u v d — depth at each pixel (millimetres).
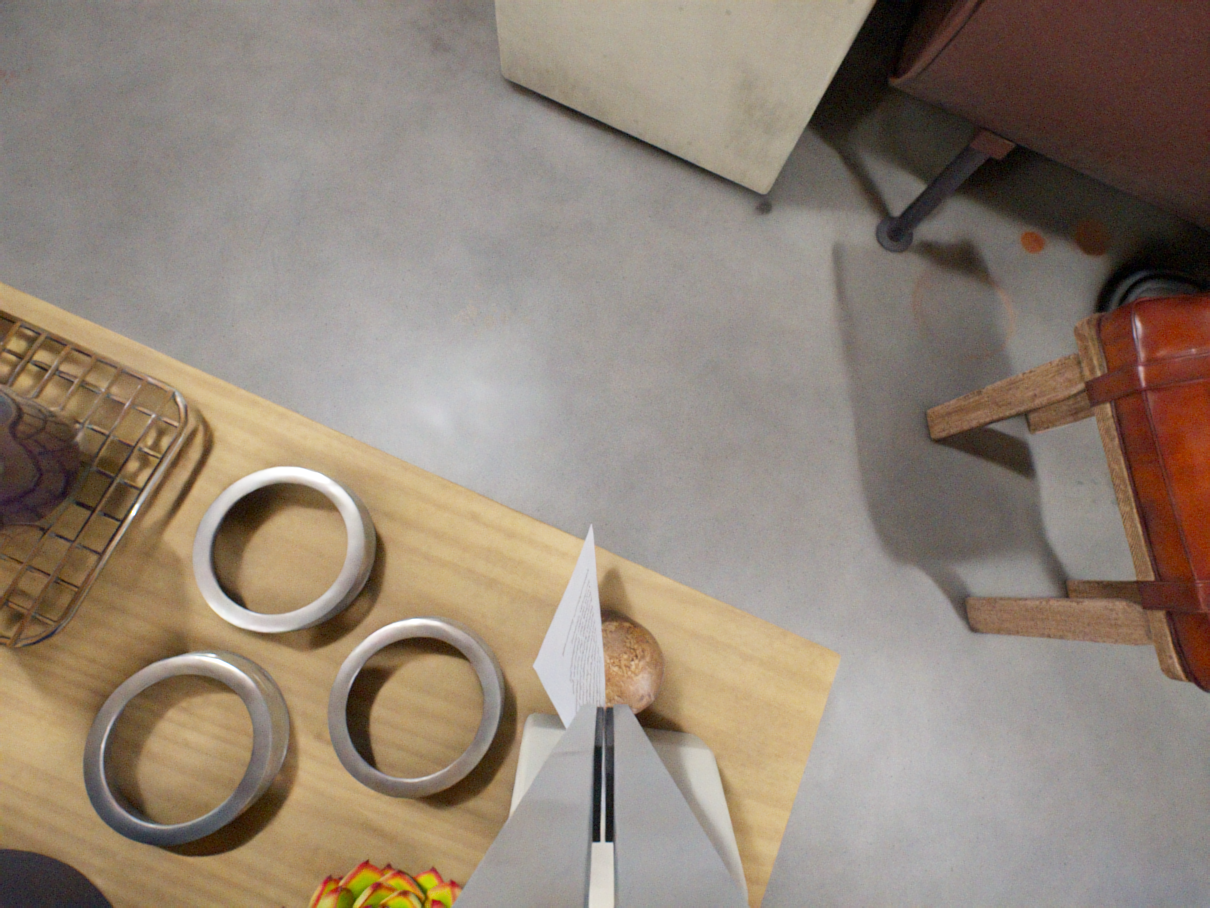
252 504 296
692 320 1271
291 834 270
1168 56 716
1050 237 1400
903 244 1348
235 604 271
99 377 300
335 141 1271
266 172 1242
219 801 270
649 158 1336
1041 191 1423
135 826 251
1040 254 1388
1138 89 763
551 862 96
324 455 304
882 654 1173
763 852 288
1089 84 783
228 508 279
